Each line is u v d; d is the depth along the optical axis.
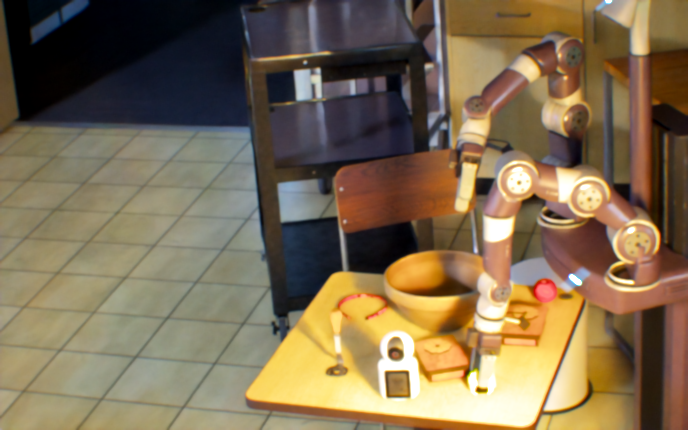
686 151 3.548
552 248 3.729
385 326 3.933
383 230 5.817
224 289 5.907
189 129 7.564
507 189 3.387
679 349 3.742
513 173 3.370
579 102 3.724
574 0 6.043
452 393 3.600
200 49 8.784
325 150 5.290
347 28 5.255
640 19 3.492
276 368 3.773
